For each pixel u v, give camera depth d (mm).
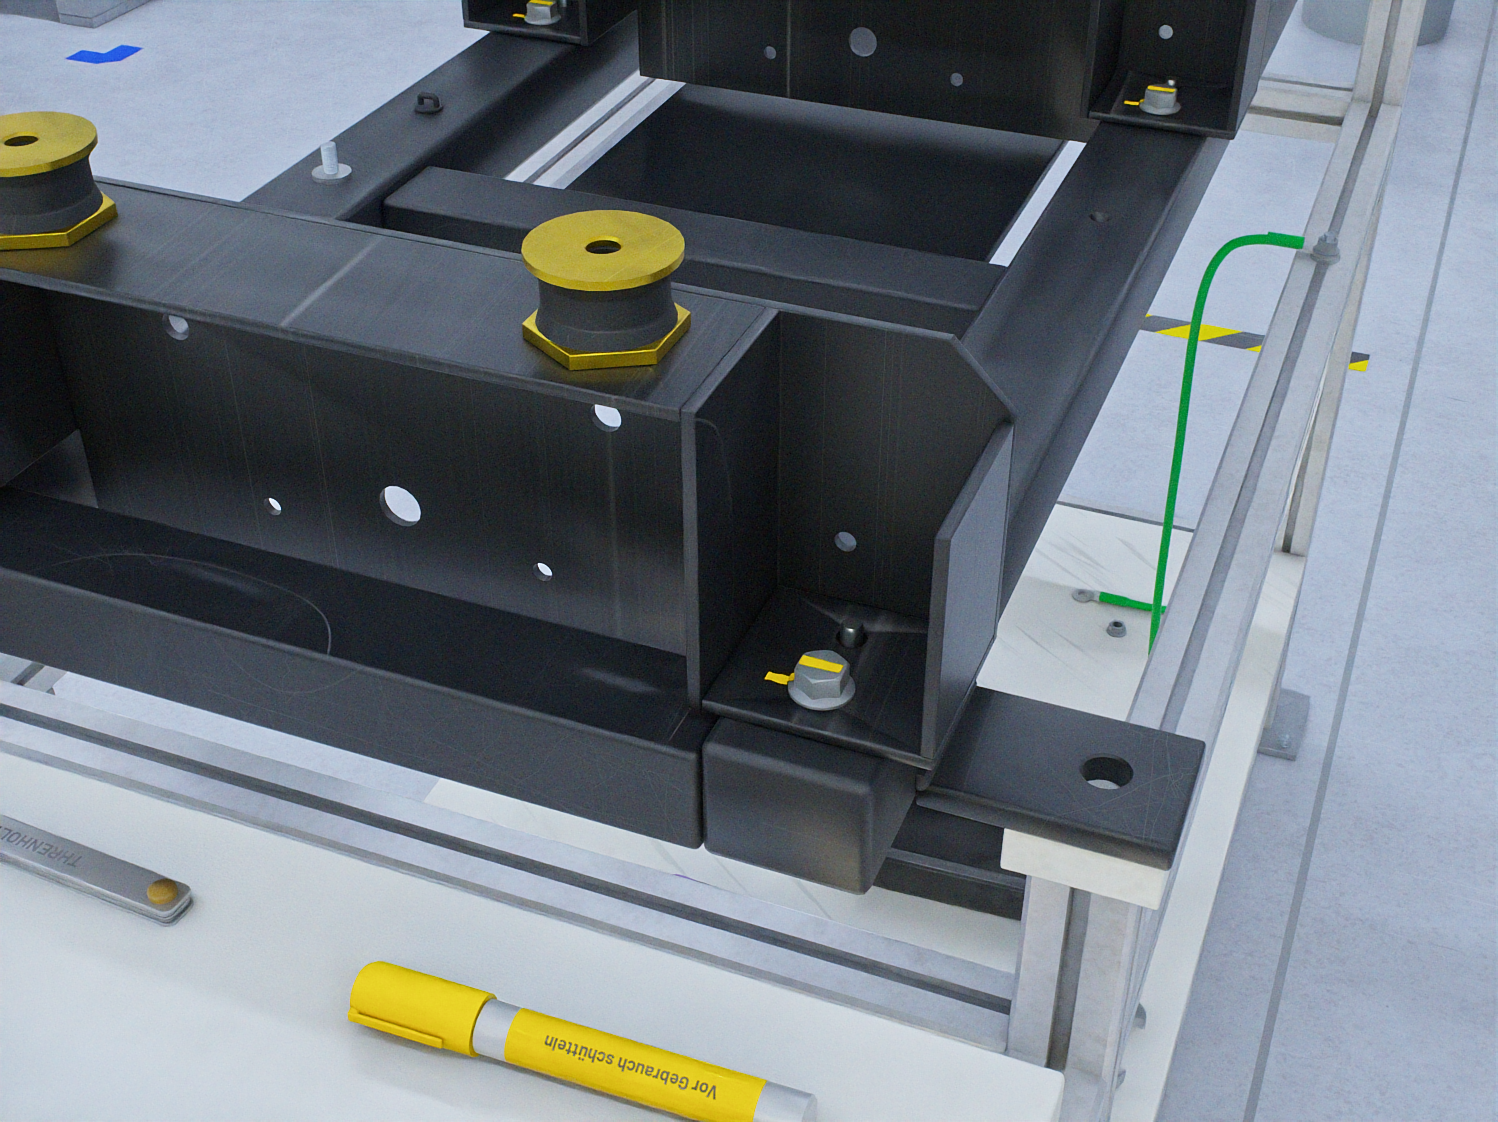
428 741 654
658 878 792
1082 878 645
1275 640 1645
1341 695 1928
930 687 575
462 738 646
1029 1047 713
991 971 750
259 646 660
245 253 636
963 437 605
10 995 557
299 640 659
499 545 709
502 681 640
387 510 724
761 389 604
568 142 1433
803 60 1152
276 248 640
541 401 663
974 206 1057
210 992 558
